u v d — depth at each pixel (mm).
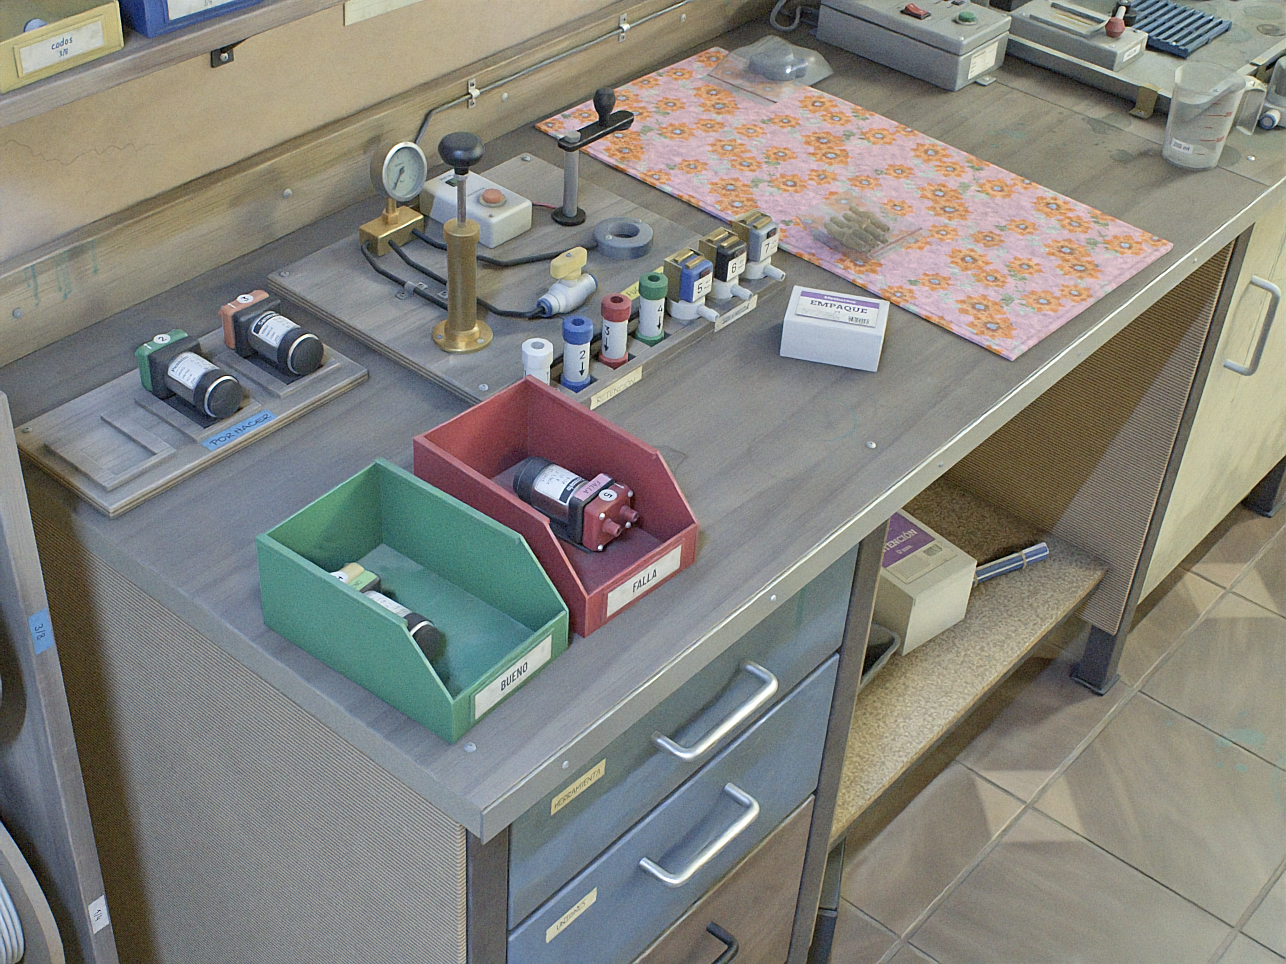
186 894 1624
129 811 1624
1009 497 2402
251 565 1362
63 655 1559
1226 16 2293
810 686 1616
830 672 1639
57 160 1529
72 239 1552
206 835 1530
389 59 1786
